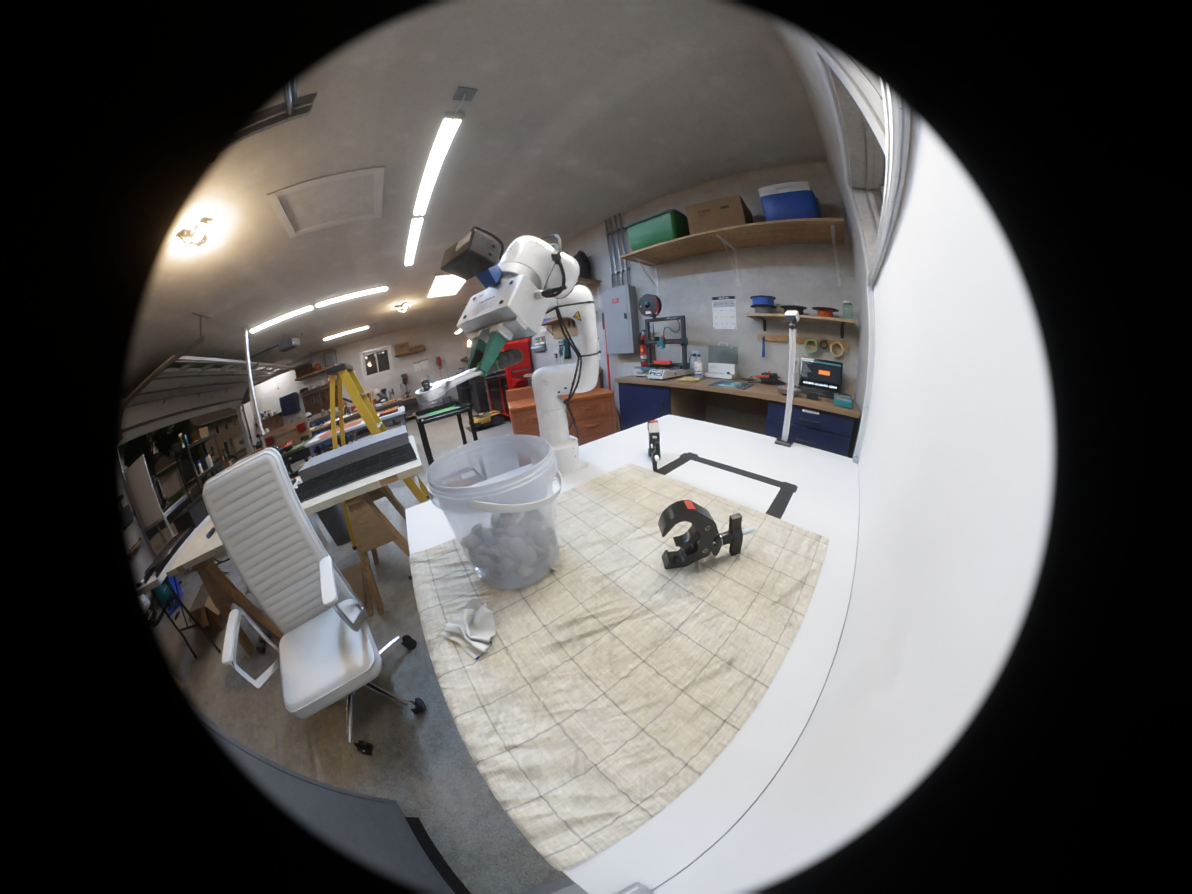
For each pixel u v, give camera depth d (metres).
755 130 0.573
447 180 1.104
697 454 0.747
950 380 0.067
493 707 0.185
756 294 1.540
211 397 1.411
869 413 0.471
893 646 0.064
